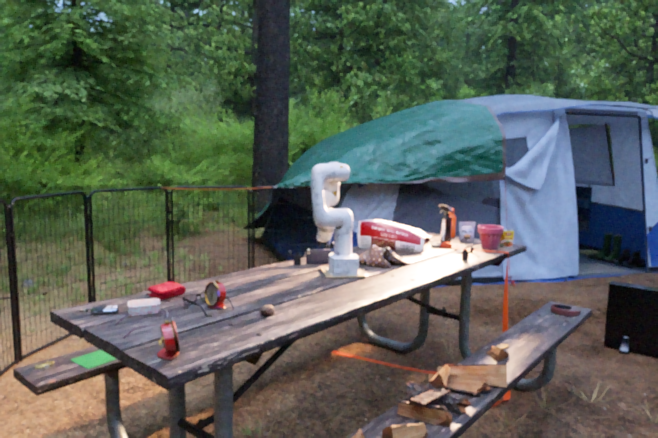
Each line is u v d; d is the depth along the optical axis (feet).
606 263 20.272
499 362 6.845
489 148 15.943
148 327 5.024
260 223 24.287
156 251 19.952
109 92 30.960
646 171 18.954
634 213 20.227
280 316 5.427
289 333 4.960
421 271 7.614
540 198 17.572
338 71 56.146
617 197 20.895
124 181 27.233
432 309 9.643
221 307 5.639
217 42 60.253
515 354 7.127
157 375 4.055
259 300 6.000
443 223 10.050
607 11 50.687
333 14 60.259
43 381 6.062
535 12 55.474
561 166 17.705
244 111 65.165
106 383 6.955
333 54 60.080
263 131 29.686
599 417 8.265
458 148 15.761
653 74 58.601
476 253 9.091
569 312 8.867
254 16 52.661
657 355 10.730
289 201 22.120
